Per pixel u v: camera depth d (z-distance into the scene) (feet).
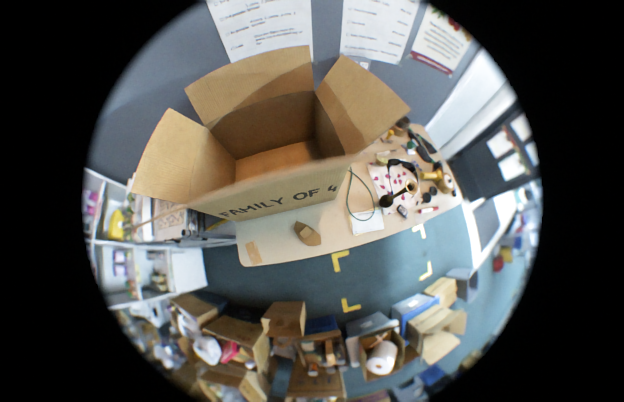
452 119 3.079
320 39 0.745
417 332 1.638
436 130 4.233
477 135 2.382
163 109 0.796
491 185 2.293
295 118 1.429
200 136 1.009
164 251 2.306
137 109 0.508
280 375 2.286
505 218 3.282
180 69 0.528
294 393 1.053
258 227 1.556
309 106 1.295
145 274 1.725
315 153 1.797
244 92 0.939
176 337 1.514
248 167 1.784
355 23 0.536
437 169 1.686
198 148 0.983
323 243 1.478
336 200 1.618
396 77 1.194
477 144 2.559
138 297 0.893
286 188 0.960
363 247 3.806
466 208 3.880
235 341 1.558
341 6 0.363
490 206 3.720
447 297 2.353
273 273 3.675
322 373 1.737
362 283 3.477
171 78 0.546
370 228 1.481
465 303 2.500
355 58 0.902
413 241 3.734
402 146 1.831
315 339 2.263
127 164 0.971
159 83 0.490
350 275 3.578
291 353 2.445
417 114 1.919
